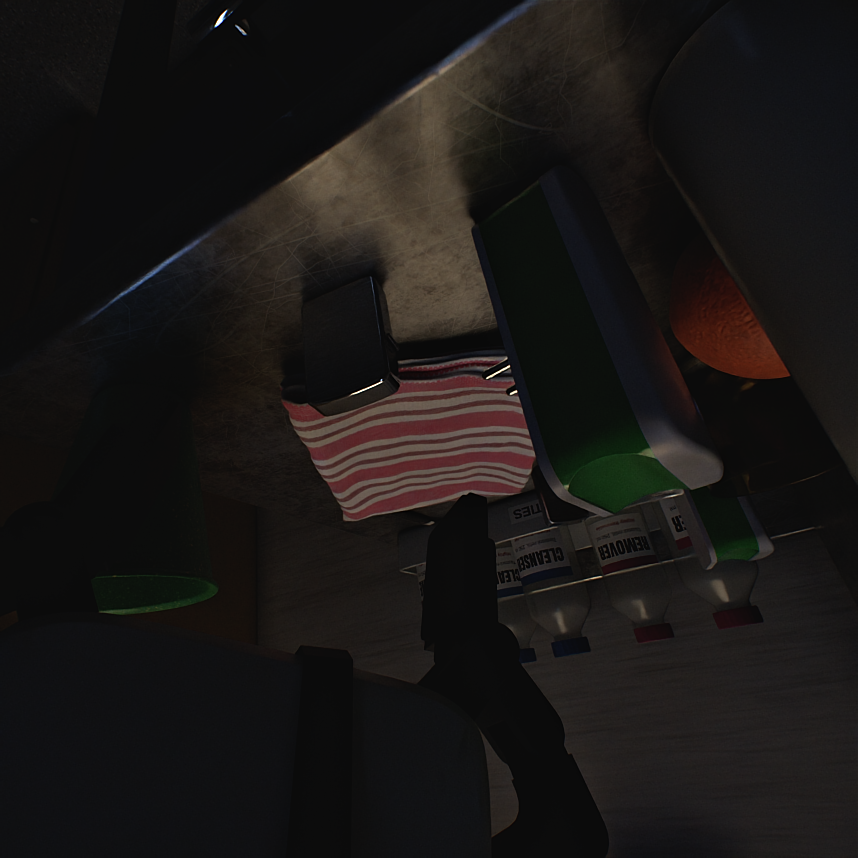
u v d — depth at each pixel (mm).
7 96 891
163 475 143
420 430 328
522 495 517
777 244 120
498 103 156
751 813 485
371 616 764
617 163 182
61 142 858
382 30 212
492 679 118
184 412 266
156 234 199
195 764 80
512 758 123
